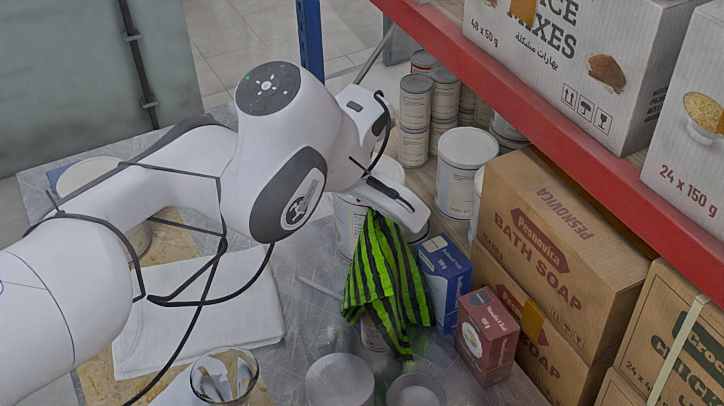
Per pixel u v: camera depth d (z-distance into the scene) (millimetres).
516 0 921
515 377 1138
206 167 730
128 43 2724
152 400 1117
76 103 2771
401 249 1057
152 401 1098
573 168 905
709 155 722
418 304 1166
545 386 1230
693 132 731
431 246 1143
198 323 1211
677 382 908
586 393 1146
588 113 875
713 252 745
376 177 855
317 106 714
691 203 768
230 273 1291
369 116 820
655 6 730
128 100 2869
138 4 2651
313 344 1190
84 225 597
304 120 705
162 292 1264
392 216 859
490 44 1014
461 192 1523
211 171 726
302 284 1286
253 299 1246
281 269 1312
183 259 1333
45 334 524
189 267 1293
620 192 841
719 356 823
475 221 1468
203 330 1200
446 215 1587
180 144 750
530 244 1124
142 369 1154
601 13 798
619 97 820
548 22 884
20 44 2535
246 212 705
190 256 1338
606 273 993
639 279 984
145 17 2694
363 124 815
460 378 1139
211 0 3863
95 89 2773
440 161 1516
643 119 827
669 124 758
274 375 1148
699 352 851
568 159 908
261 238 727
